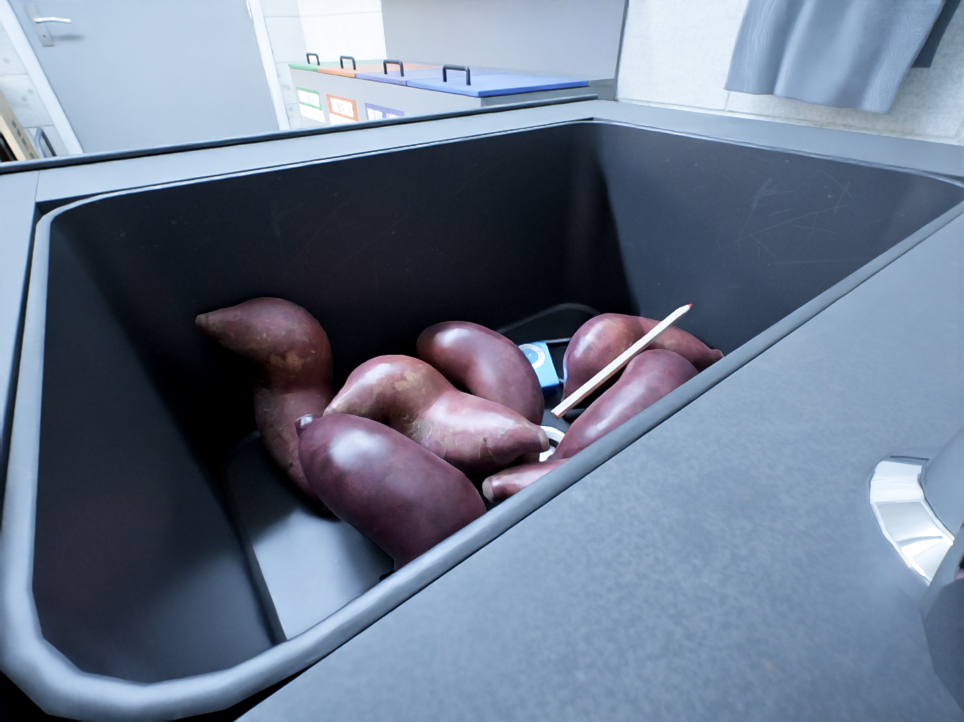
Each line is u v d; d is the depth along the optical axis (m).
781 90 0.833
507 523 0.097
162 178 0.318
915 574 0.081
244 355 0.344
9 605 0.083
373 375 0.357
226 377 0.387
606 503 0.099
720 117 0.504
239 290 0.363
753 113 0.958
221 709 0.071
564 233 0.558
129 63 2.232
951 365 0.137
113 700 0.071
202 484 0.304
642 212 0.497
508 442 0.319
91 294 0.264
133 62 2.238
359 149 0.388
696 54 1.004
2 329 0.159
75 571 0.104
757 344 0.149
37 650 0.077
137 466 0.187
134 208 0.302
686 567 0.087
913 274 0.187
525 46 1.353
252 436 0.421
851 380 0.132
